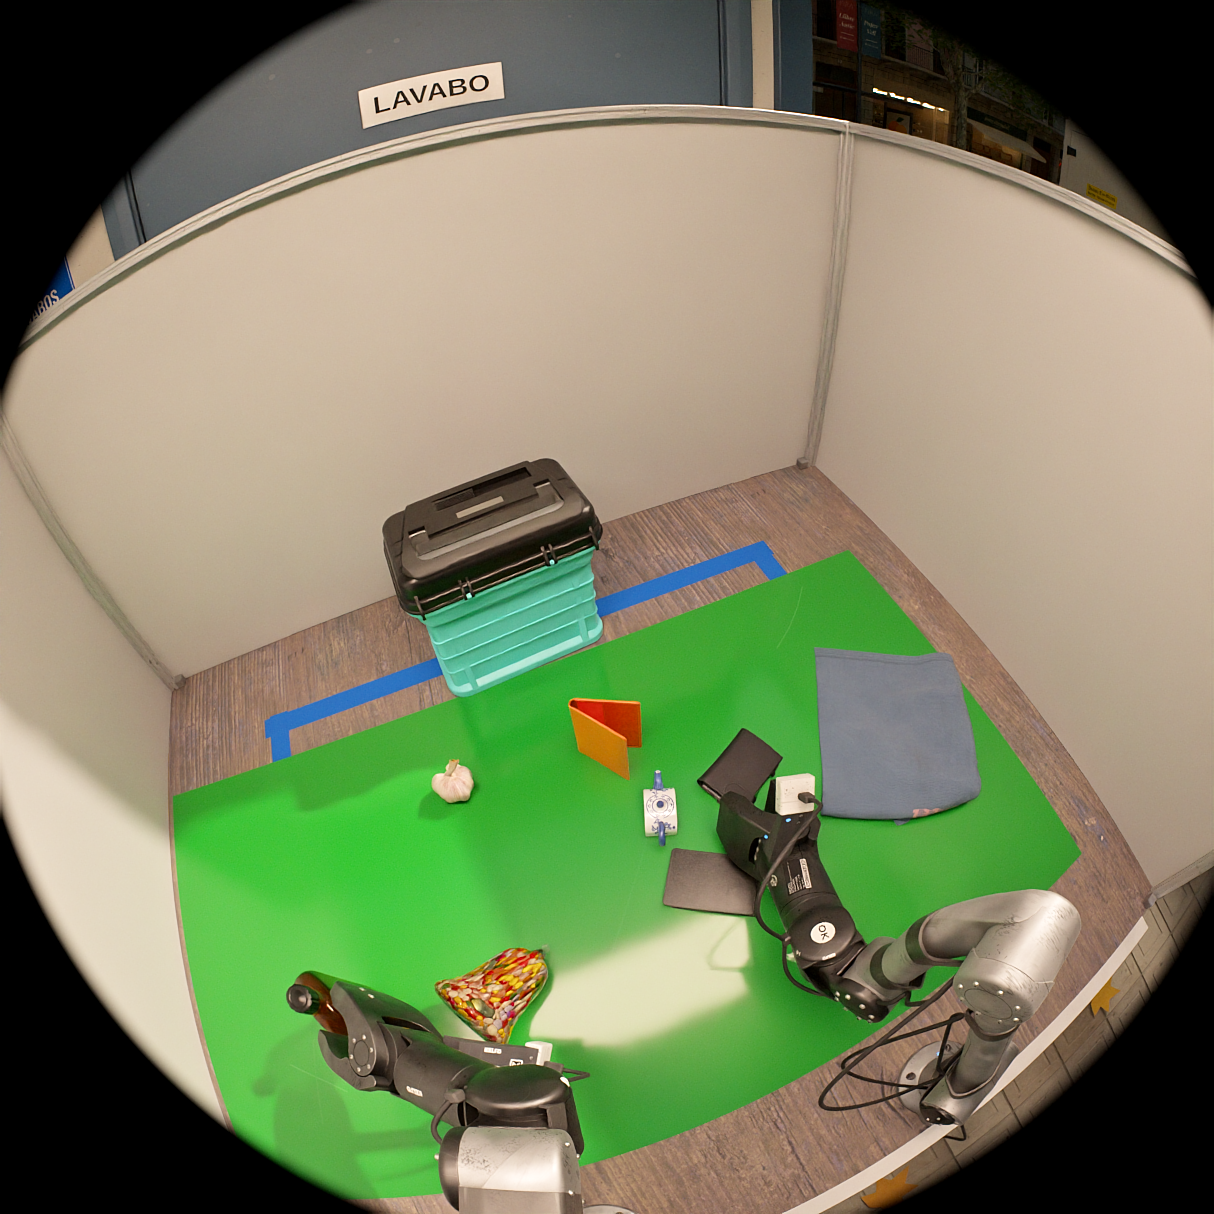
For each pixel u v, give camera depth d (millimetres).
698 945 627
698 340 913
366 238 589
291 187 489
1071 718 722
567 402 904
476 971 553
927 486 918
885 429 967
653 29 598
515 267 709
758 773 754
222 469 707
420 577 690
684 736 822
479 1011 496
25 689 440
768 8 595
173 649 857
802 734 812
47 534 557
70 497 574
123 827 577
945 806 690
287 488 785
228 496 740
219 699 880
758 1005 569
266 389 665
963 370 739
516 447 924
